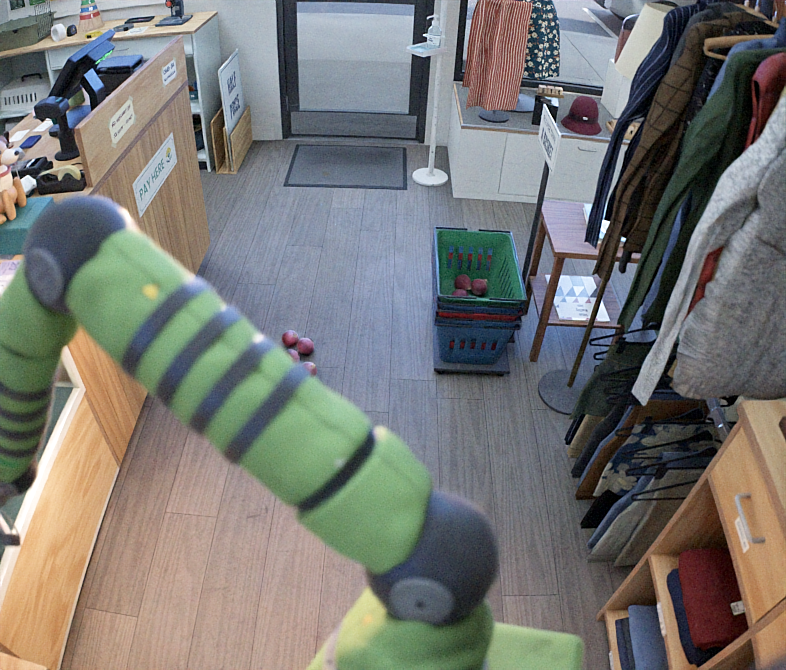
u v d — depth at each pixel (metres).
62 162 1.728
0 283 1.272
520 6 2.762
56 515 1.447
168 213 2.239
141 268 0.447
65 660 1.470
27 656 1.204
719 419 1.318
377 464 0.462
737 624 1.117
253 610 1.666
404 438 2.166
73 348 1.554
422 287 2.806
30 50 2.938
